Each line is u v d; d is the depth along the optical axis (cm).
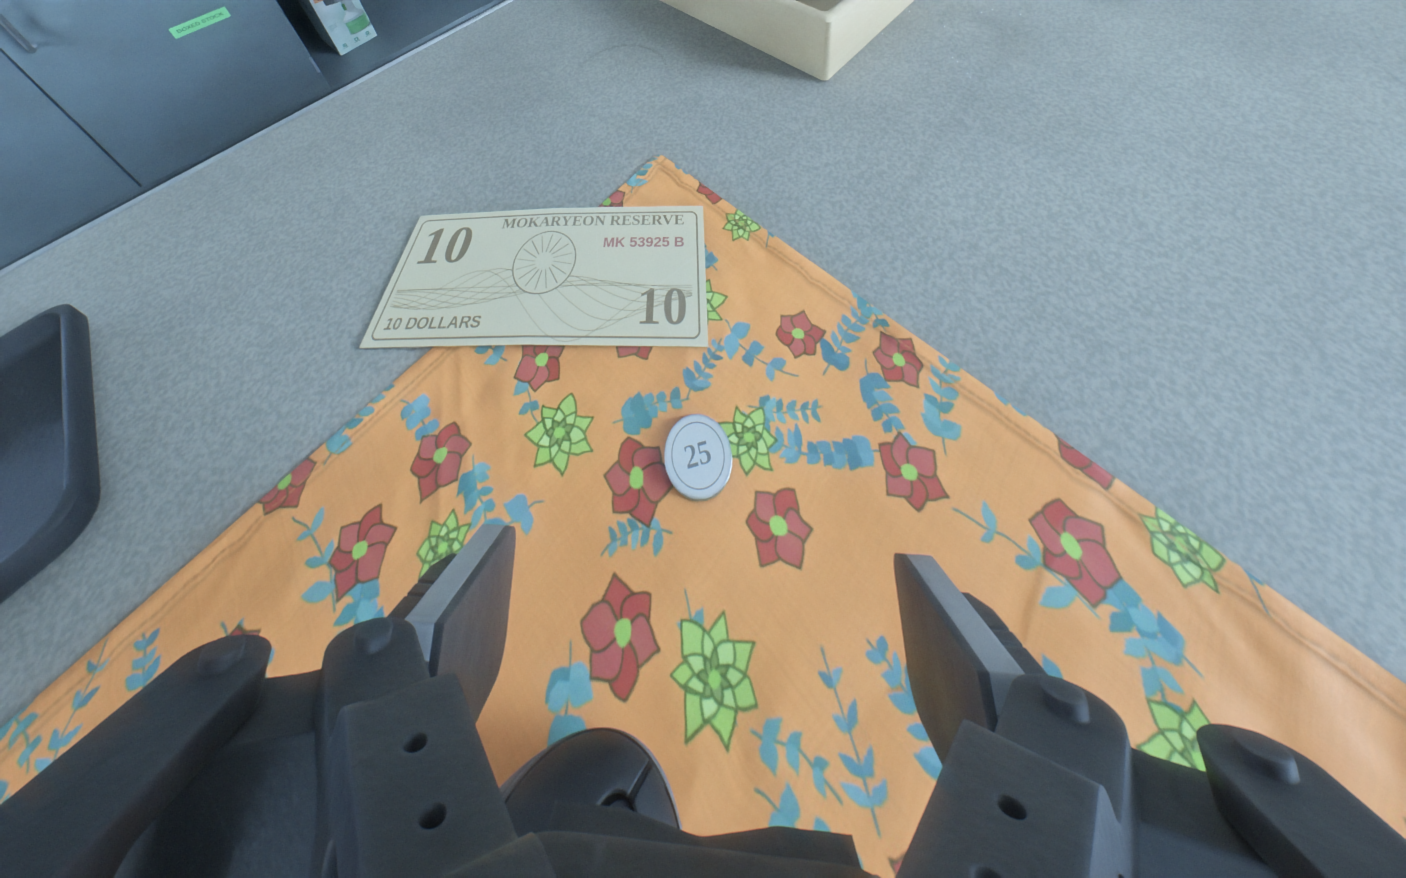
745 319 22.3
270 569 17.8
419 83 39.1
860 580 15.8
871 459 18.1
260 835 6.3
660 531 17.3
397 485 19.2
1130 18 34.7
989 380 19.5
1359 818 5.4
